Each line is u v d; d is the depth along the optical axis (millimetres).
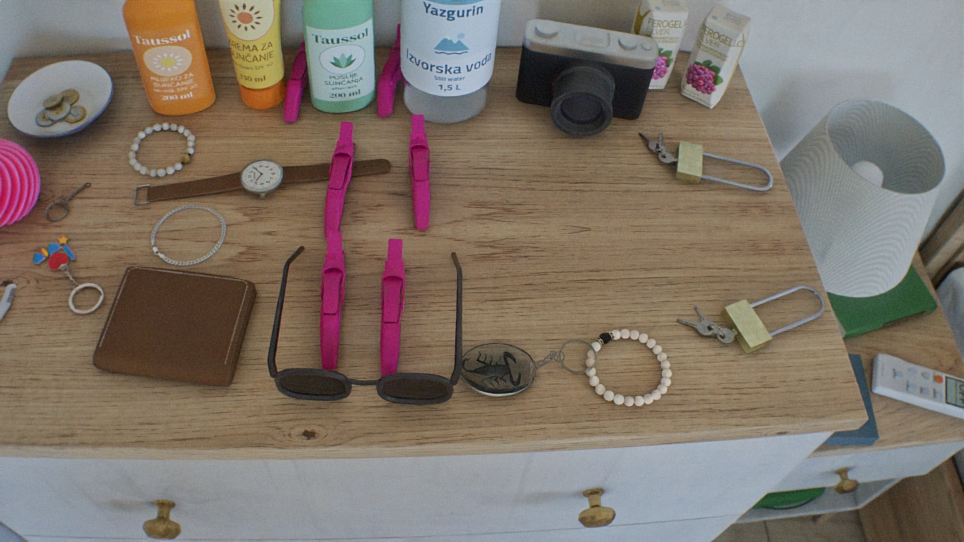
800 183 856
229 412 584
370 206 707
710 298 678
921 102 961
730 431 608
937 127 1002
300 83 757
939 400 1011
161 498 668
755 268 701
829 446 984
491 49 721
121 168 712
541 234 704
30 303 621
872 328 1079
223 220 684
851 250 837
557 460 644
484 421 597
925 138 851
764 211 741
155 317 605
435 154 749
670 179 755
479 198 722
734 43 743
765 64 897
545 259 689
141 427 570
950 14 841
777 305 679
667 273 690
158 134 740
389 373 607
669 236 714
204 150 732
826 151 817
